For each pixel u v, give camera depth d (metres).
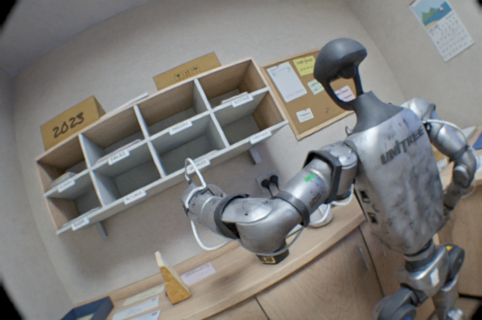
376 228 0.473
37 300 0.621
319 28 1.515
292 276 0.681
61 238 0.967
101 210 0.776
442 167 0.919
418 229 0.413
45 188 0.747
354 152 0.438
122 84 1.179
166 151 1.132
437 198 0.428
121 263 1.025
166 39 1.274
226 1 1.404
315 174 0.400
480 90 0.933
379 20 1.457
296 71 1.392
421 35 1.195
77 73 1.129
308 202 0.372
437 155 0.925
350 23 1.603
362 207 0.518
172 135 0.946
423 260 0.432
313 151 0.432
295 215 0.357
